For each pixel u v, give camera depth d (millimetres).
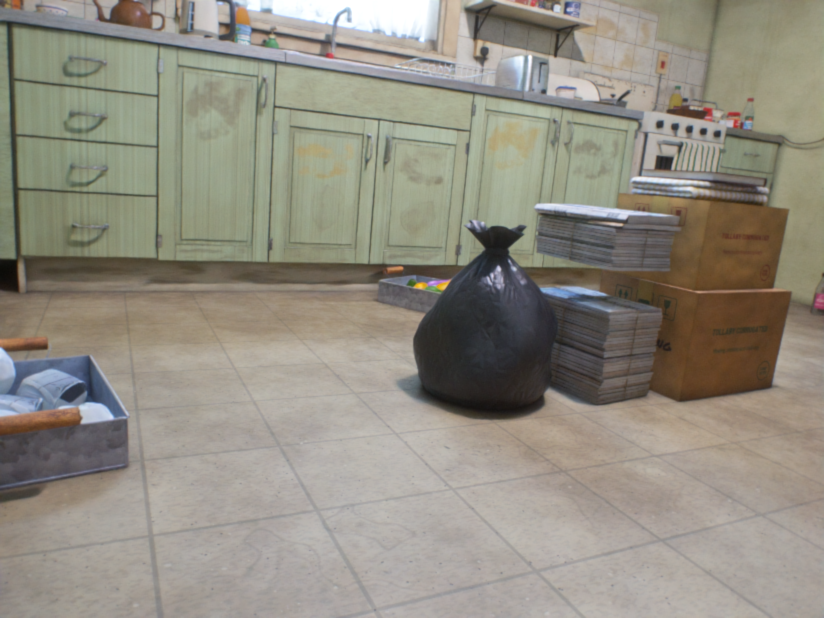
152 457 1038
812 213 3344
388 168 2530
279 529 866
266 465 1047
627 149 3032
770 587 824
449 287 1417
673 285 1576
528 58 2868
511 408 1385
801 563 886
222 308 2129
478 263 1403
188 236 2264
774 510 1038
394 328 2060
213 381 1422
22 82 1940
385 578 780
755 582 833
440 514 942
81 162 2062
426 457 1130
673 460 1207
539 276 3047
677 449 1262
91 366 1242
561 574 818
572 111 2845
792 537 956
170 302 2150
